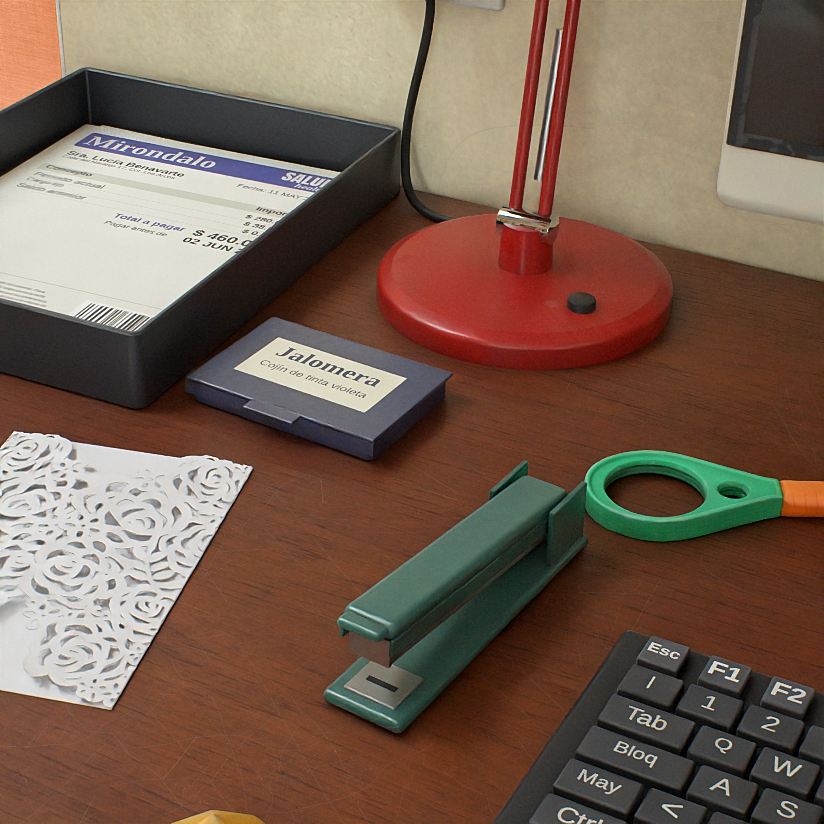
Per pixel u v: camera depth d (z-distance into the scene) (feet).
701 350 3.066
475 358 3.004
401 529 2.571
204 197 3.518
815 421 2.862
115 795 2.079
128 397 2.840
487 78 3.476
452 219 3.407
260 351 2.927
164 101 3.779
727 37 3.200
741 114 2.669
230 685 2.257
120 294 3.140
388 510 2.614
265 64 3.713
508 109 3.486
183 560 2.481
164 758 2.136
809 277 3.348
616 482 2.692
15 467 2.681
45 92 3.713
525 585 2.414
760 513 2.595
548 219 3.113
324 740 2.170
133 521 2.542
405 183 3.552
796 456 2.767
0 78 5.505
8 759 2.129
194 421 2.826
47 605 2.358
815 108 2.614
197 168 3.646
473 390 2.929
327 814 2.058
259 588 2.439
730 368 3.011
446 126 3.573
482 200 3.615
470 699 2.242
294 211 3.193
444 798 2.085
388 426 2.728
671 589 2.455
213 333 3.007
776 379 2.981
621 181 3.442
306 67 3.667
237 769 2.122
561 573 2.483
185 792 2.085
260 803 2.072
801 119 2.630
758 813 1.993
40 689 2.241
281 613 2.391
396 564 2.495
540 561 2.463
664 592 2.449
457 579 2.230
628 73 3.327
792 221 3.310
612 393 2.929
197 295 2.922
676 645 2.256
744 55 2.631
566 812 1.988
